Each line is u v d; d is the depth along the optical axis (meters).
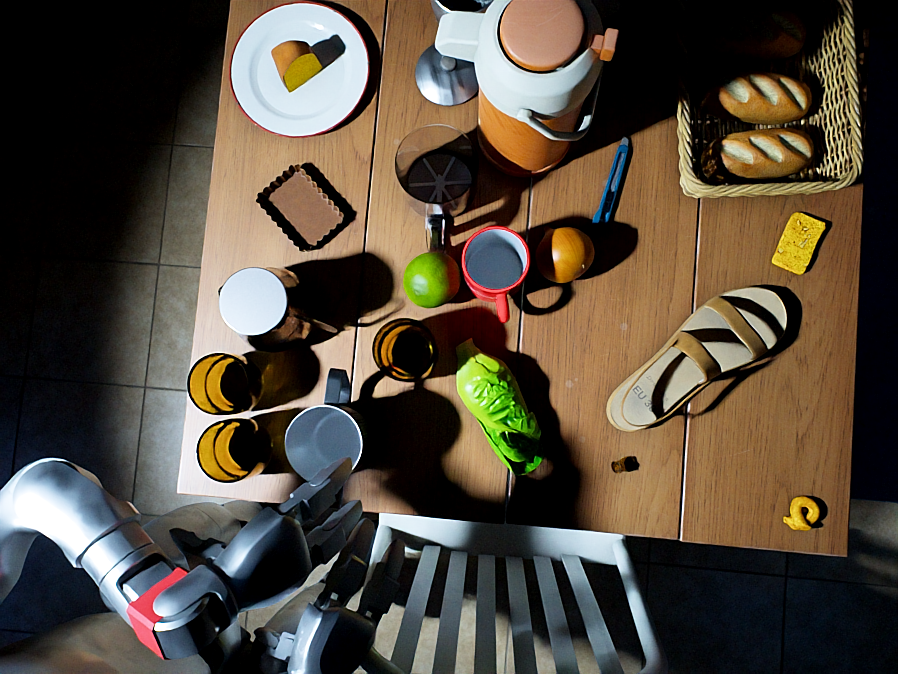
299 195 1.010
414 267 0.927
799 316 0.957
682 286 0.969
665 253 0.974
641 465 0.954
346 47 1.012
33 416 1.804
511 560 1.272
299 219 1.007
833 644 1.649
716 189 0.892
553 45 0.707
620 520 0.950
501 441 0.933
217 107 1.837
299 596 1.166
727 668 1.659
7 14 1.891
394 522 1.305
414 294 0.930
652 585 1.683
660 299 0.969
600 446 0.959
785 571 1.669
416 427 0.976
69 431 1.795
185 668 0.842
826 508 0.936
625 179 0.985
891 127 1.275
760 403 0.951
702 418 0.954
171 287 1.808
